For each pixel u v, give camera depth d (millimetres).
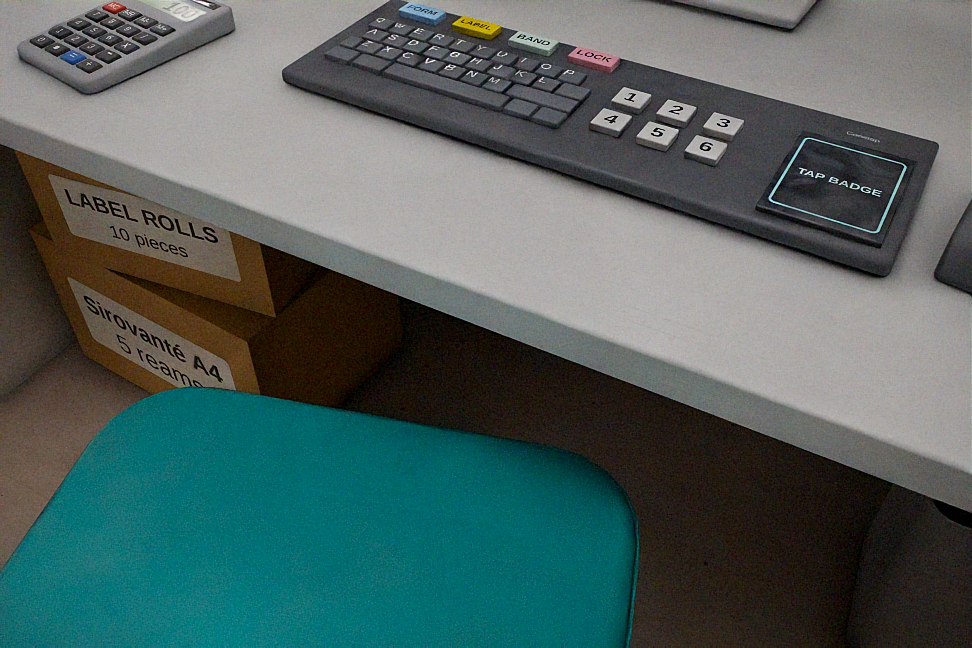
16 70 697
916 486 440
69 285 1354
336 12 773
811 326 488
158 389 1406
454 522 664
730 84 682
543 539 656
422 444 723
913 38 739
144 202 1118
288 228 561
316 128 636
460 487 690
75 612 613
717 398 469
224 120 643
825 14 771
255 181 588
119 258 1218
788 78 689
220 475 695
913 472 435
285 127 637
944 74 694
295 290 1203
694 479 1314
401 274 534
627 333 484
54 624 607
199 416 743
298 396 1295
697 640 1132
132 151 614
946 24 758
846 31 748
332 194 577
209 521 665
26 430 1380
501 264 526
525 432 1378
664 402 1423
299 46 727
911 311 497
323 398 1358
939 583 960
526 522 666
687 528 1253
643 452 1350
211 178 590
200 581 629
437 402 1423
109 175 624
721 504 1282
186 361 1283
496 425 1389
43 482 1309
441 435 731
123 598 619
